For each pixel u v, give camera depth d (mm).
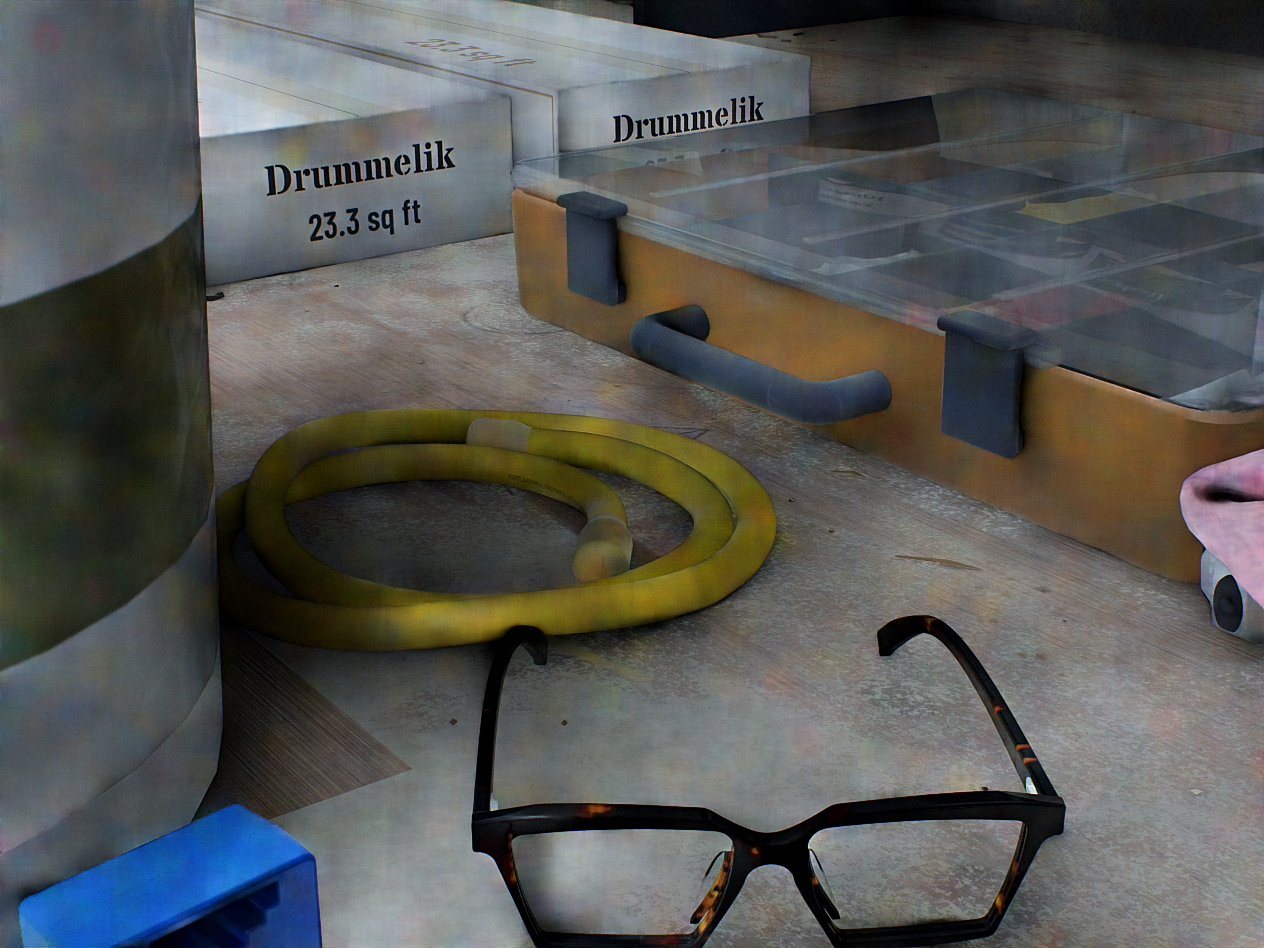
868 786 494
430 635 552
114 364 407
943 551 637
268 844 379
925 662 561
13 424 383
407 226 1016
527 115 1077
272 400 792
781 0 1779
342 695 545
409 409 718
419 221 1020
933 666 558
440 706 538
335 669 560
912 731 521
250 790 496
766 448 732
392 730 525
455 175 1025
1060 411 628
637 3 1697
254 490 635
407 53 1177
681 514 670
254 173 954
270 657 568
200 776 484
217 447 740
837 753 510
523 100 1077
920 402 685
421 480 704
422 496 689
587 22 1299
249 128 950
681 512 672
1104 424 614
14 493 387
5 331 375
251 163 951
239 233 959
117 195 399
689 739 518
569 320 869
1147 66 1576
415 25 1294
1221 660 560
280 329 889
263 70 1120
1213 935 431
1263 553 545
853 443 723
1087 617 588
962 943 430
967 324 633
